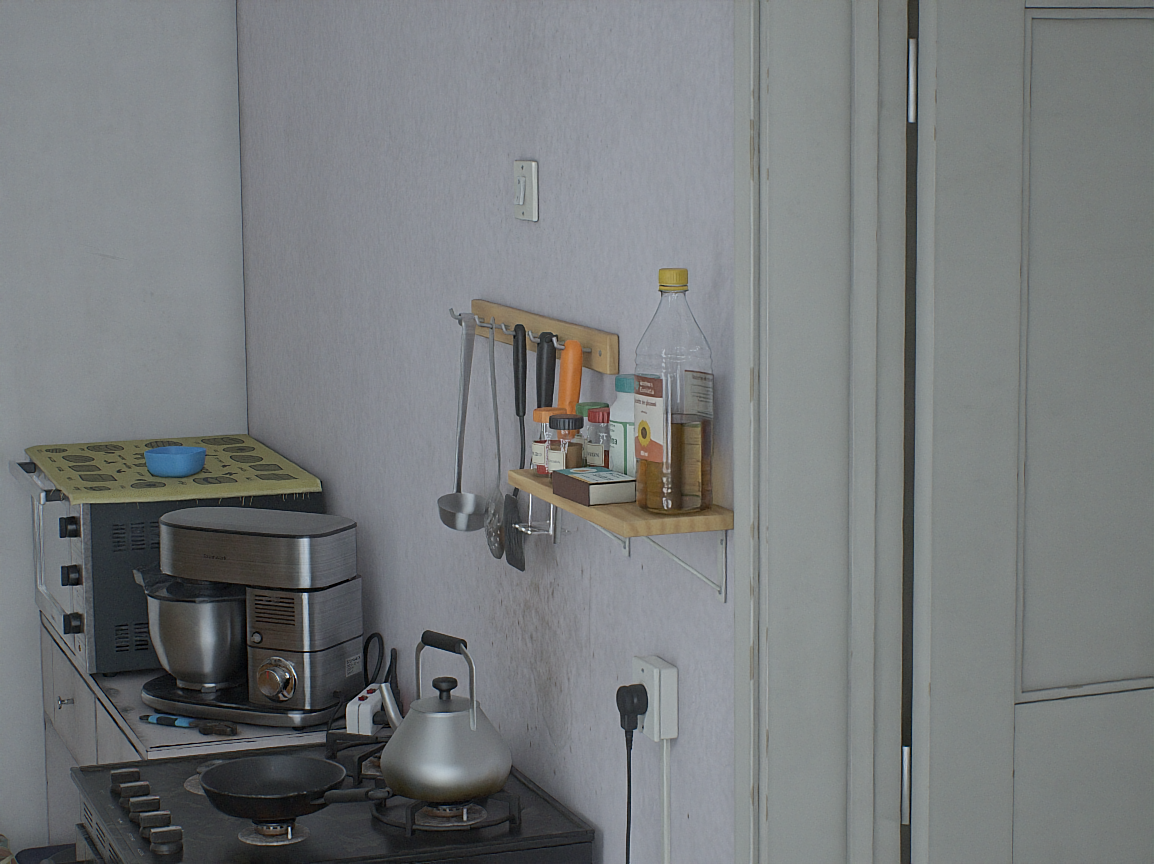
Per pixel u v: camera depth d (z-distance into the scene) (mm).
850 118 2731
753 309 2743
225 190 5097
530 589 3540
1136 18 2803
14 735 5092
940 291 2746
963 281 2756
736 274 2774
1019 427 2810
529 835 3271
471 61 3651
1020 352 2799
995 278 2770
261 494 4479
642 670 3052
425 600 4030
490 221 3609
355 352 4349
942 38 2708
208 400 5140
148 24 5002
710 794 2959
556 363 3385
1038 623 2862
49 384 5026
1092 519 2871
